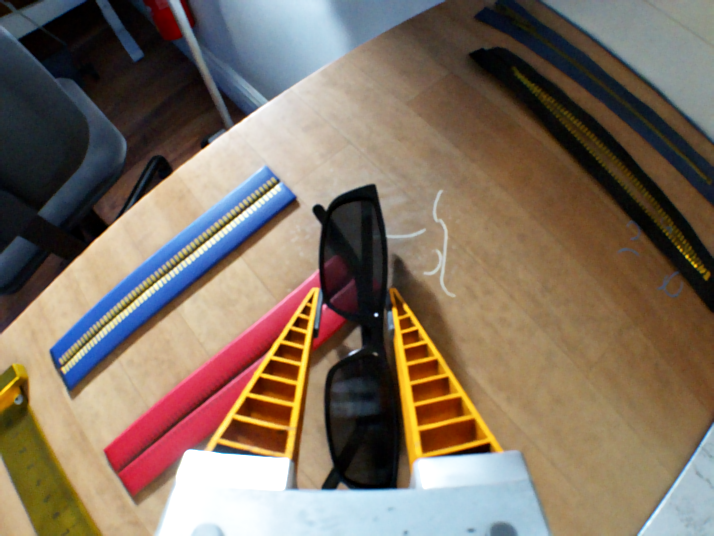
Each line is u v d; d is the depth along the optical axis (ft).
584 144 0.713
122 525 0.513
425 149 0.717
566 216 0.674
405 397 0.399
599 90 0.770
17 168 1.509
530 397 0.580
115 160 2.270
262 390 0.419
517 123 0.738
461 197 0.686
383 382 0.528
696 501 0.501
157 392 0.586
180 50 4.762
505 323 0.617
